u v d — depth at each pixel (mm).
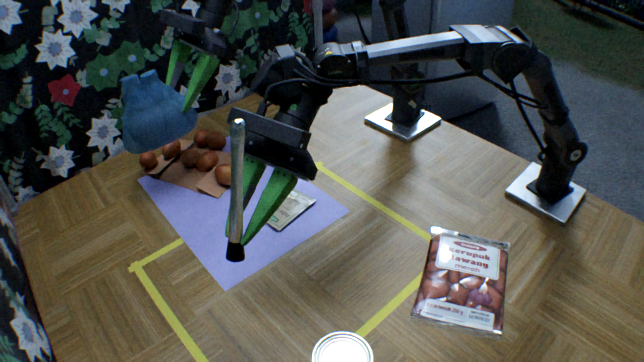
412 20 2361
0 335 426
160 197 876
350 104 1167
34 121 823
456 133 1033
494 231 761
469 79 2535
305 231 784
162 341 601
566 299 623
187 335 611
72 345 584
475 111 2811
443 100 2542
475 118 2736
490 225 774
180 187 901
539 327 588
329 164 948
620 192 2071
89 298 662
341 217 811
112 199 877
